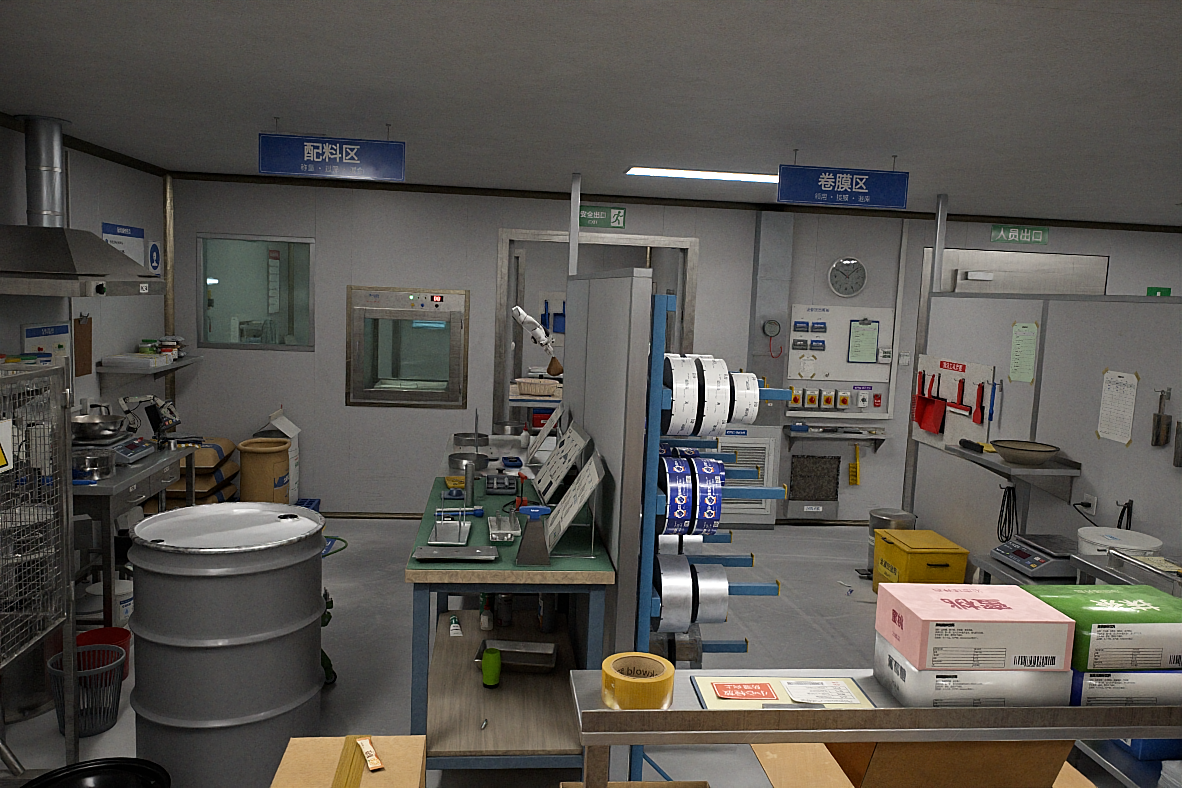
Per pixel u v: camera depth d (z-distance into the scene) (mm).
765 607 5033
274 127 4123
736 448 6583
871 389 6846
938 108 3113
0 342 4161
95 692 3499
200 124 4129
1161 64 2442
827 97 3017
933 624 1260
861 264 6681
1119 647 1291
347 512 6543
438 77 2972
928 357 5599
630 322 2772
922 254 6761
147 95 3495
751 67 2664
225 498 6028
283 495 5762
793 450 6841
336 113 3703
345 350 6404
